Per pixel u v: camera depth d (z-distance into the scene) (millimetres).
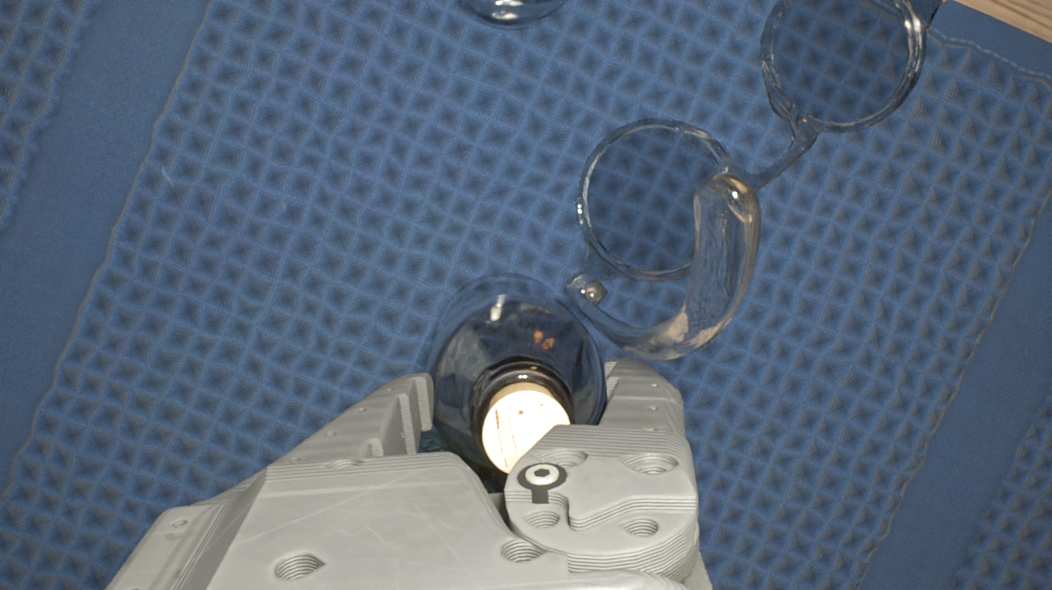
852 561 256
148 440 238
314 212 234
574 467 88
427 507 83
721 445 249
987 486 256
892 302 248
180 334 235
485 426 140
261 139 230
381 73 231
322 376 239
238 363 237
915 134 242
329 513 83
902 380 250
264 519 83
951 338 250
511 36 232
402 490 86
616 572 71
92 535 240
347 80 230
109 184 229
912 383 251
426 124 233
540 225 238
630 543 77
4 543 238
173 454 239
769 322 246
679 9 234
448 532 78
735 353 246
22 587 240
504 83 233
